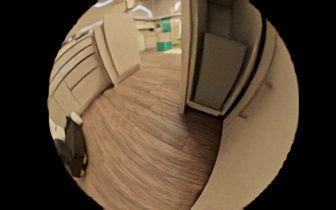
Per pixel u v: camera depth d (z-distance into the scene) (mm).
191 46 221
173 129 433
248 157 79
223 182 95
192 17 130
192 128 430
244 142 123
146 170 267
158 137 400
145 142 377
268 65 62
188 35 170
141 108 551
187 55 226
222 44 164
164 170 273
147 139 390
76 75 300
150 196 155
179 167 283
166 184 217
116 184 160
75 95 348
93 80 572
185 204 119
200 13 133
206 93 347
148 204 109
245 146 111
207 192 109
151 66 1170
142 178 231
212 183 132
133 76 960
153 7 1734
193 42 203
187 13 110
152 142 379
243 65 192
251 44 105
